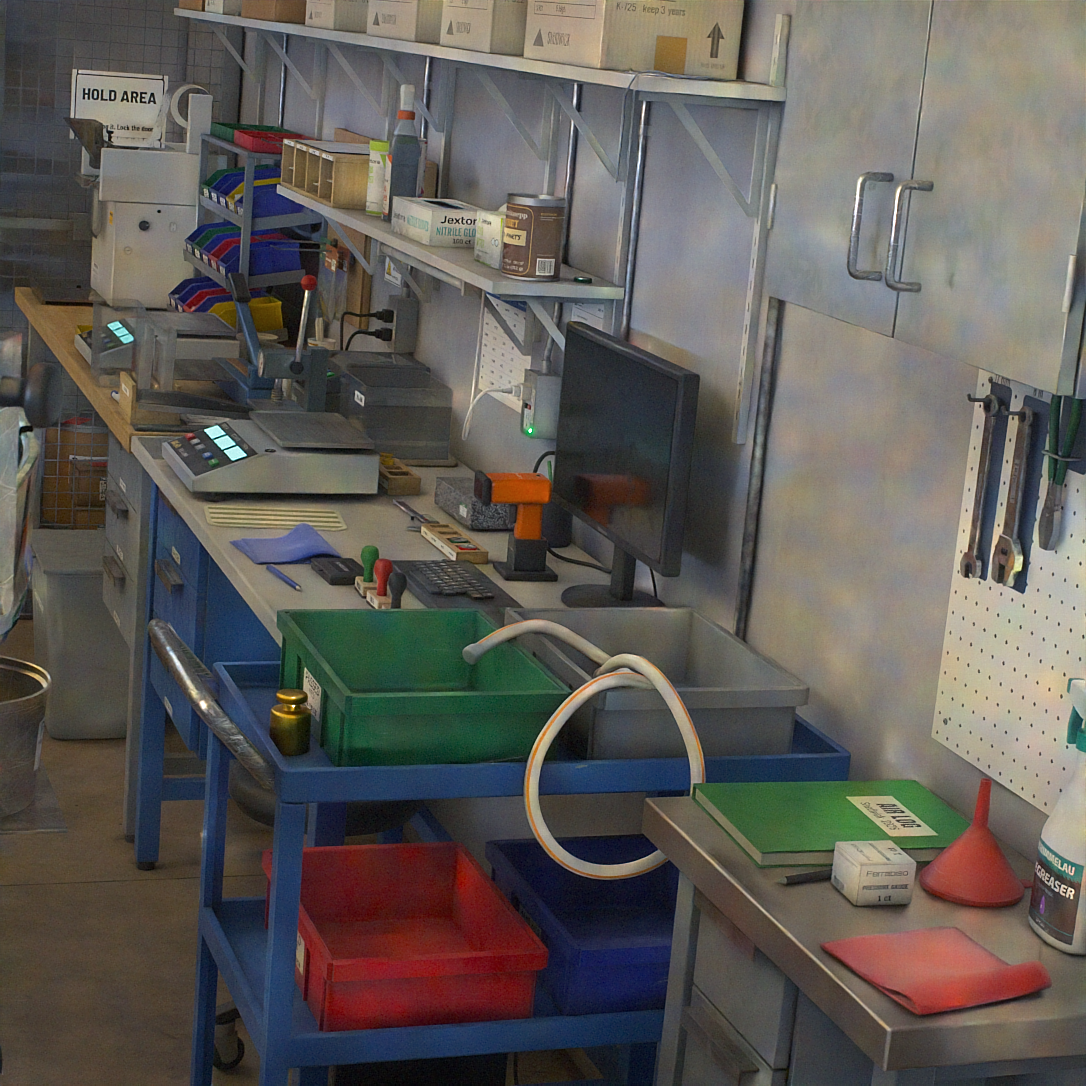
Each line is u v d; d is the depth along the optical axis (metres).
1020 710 2.581
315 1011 2.828
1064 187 1.989
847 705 3.025
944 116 2.189
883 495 2.934
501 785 2.723
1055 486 2.479
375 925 3.133
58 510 7.442
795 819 2.591
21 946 4.256
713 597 3.444
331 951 3.034
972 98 2.139
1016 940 2.344
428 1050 2.779
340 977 2.746
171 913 4.472
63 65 7.451
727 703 2.829
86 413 7.568
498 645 2.996
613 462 3.467
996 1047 2.153
